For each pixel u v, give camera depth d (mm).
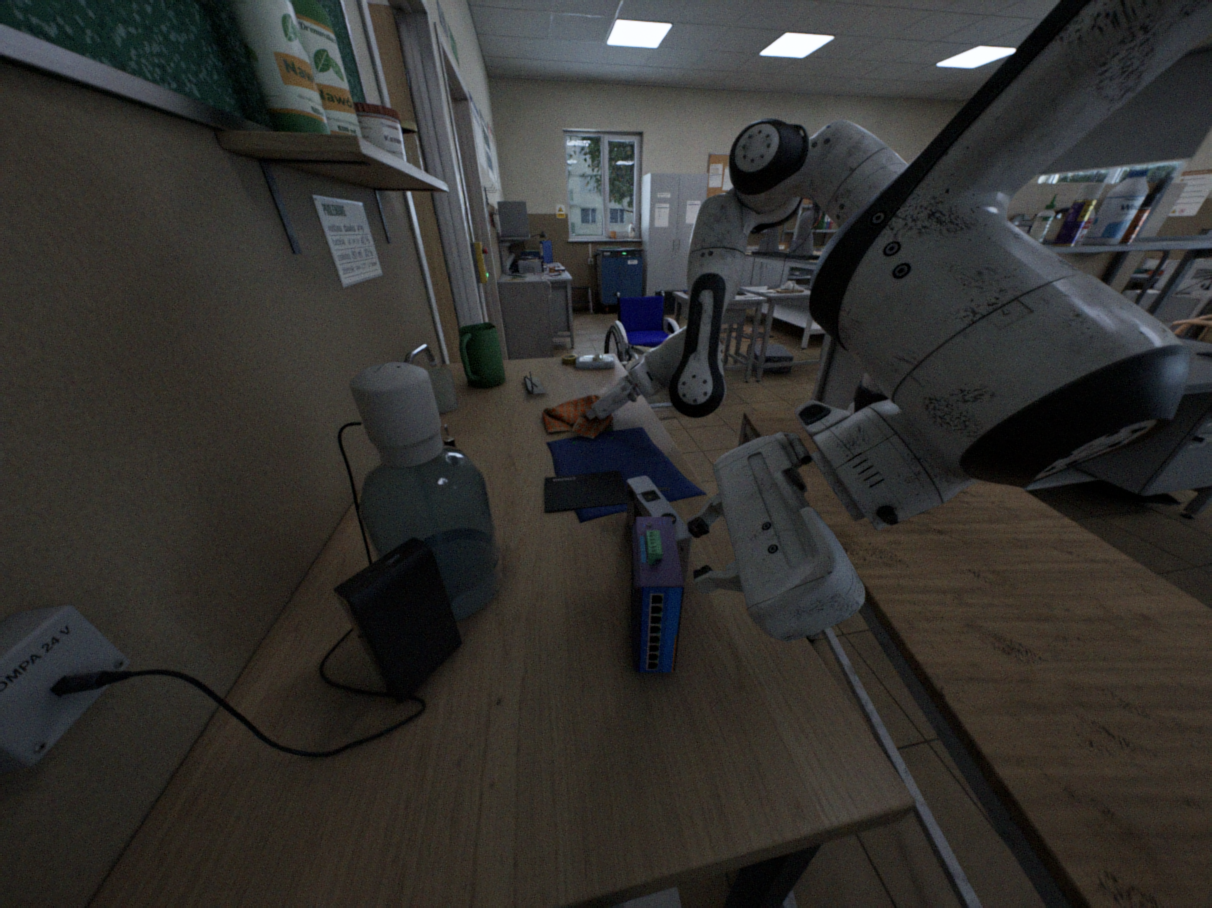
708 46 4346
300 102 473
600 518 614
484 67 4724
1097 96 168
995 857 894
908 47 4446
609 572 518
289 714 370
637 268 6162
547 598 482
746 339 4963
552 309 4458
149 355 347
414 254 1147
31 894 245
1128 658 403
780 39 4187
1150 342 159
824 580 251
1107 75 160
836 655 1175
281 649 427
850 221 236
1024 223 1499
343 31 795
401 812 307
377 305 845
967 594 473
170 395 362
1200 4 144
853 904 833
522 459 773
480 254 2185
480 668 406
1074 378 164
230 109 460
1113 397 161
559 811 307
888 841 916
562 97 5410
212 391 408
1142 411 164
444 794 317
